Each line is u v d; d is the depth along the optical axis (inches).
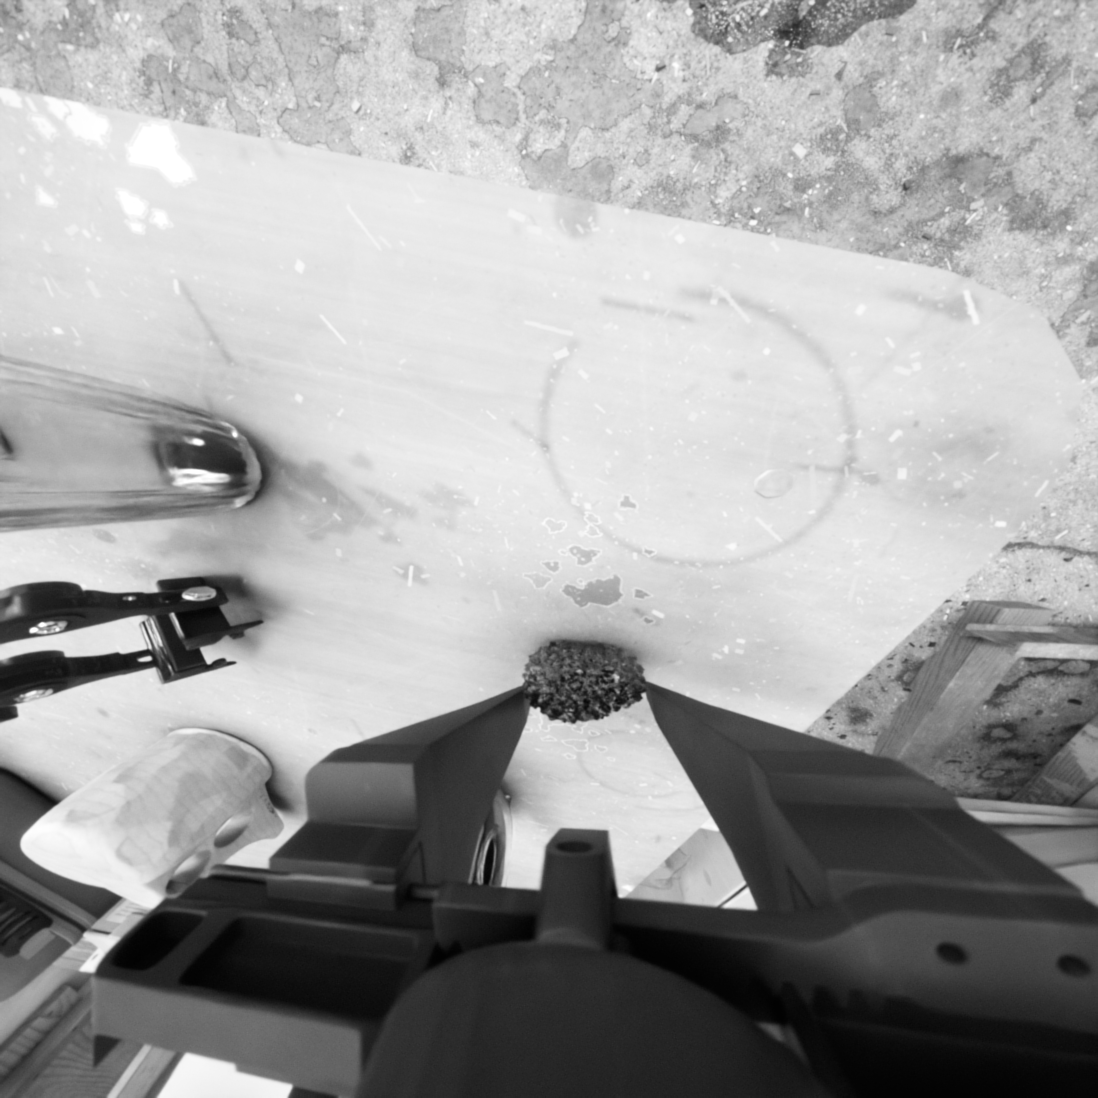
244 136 3.17
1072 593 31.55
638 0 19.90
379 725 6.77
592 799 7.08
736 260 3.18
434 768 2.52
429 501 4.56
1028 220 22.07
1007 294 23.70
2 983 8.30
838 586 4.47
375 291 3.59
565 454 4.11
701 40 20.32
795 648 4.95
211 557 5.38
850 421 3.64
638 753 6.31
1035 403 3.40
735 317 3.36
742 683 5.34
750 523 4.23
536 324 3.56
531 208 3.17
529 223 3.22
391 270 3.50
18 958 8.56
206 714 7.25
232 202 3.39
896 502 3.94
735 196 23.04
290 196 3.32
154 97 24.01
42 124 3.29
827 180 22.26
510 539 4.68
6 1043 25.49
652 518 4.34
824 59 20.14
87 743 8.31
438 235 3.33
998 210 22.02
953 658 34.25
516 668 5.71
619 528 4.44
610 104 21.83
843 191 22.40
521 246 3.30
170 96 23.89
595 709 3.81
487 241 3.31
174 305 3.86
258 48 22.43
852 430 3.67
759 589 4.61
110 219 3.57
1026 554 30.86
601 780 6.78
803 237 23.55
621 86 21.45
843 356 3.40
